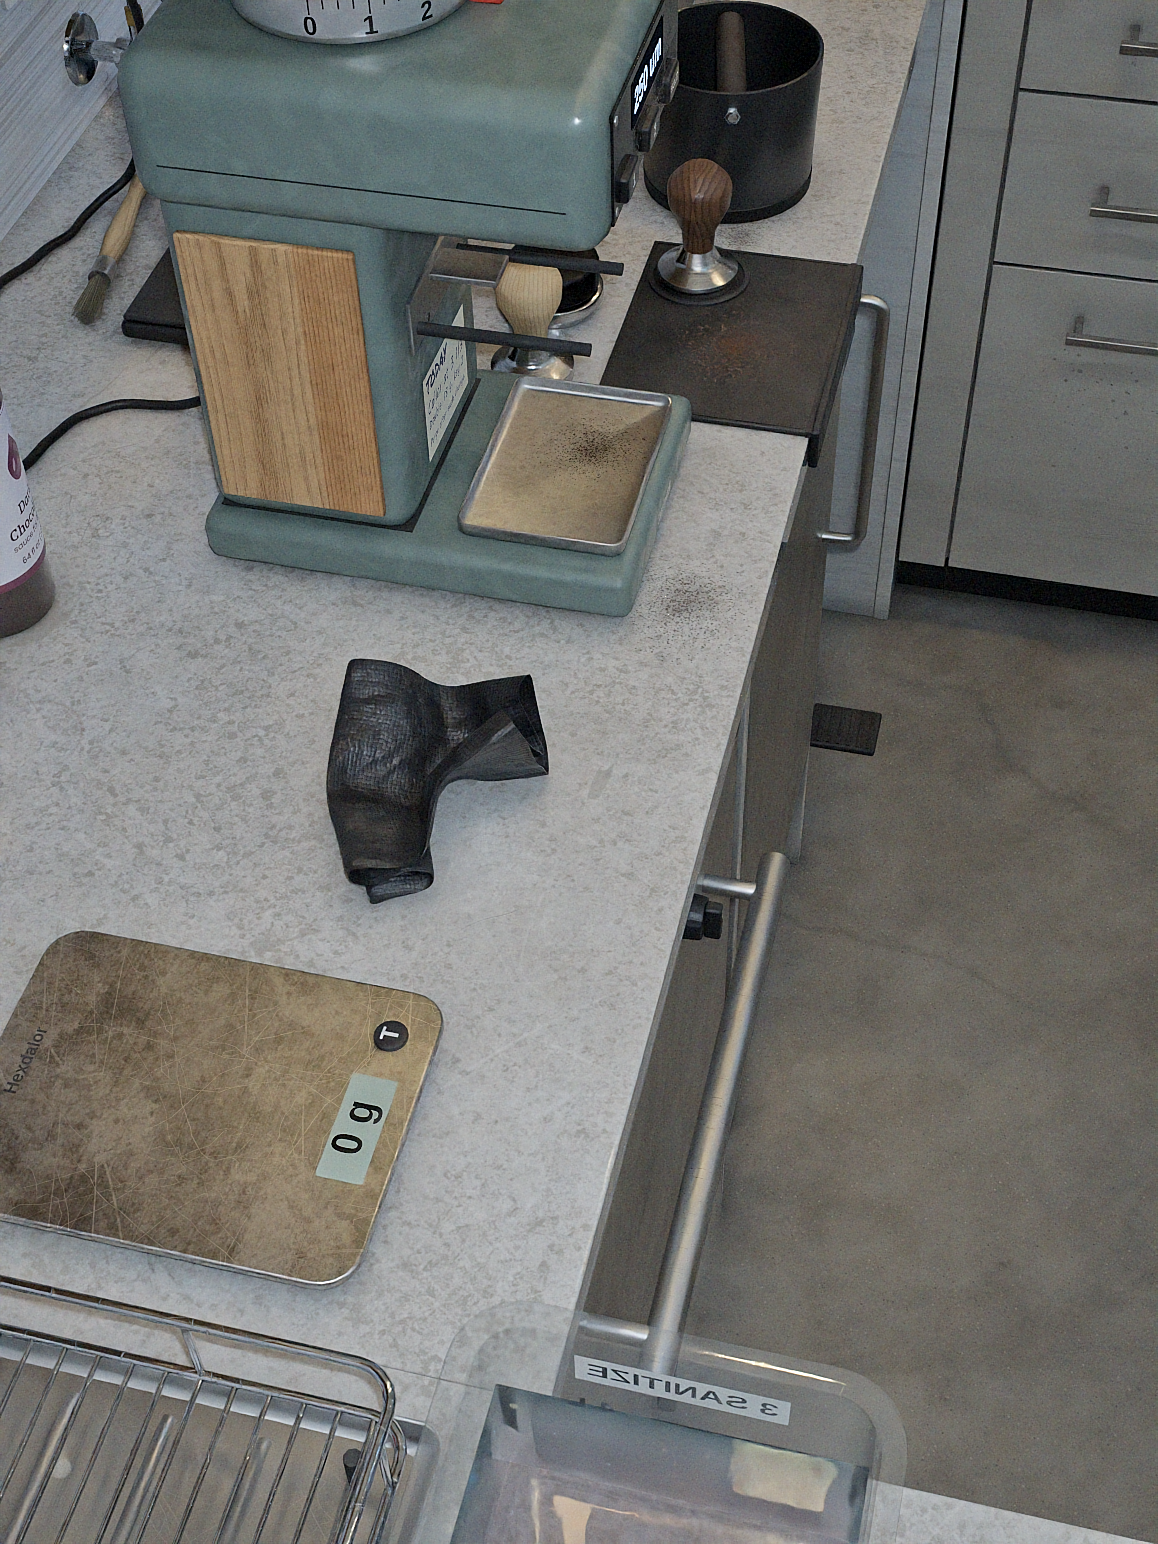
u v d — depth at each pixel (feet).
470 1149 3.308
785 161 4.964
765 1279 6.440
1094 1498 5.947
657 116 3.596
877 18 5.713
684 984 4.605
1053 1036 7.024
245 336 3.792
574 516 4.120
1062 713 8.038
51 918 3.648
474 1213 3.230
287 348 3.788
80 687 4.034
